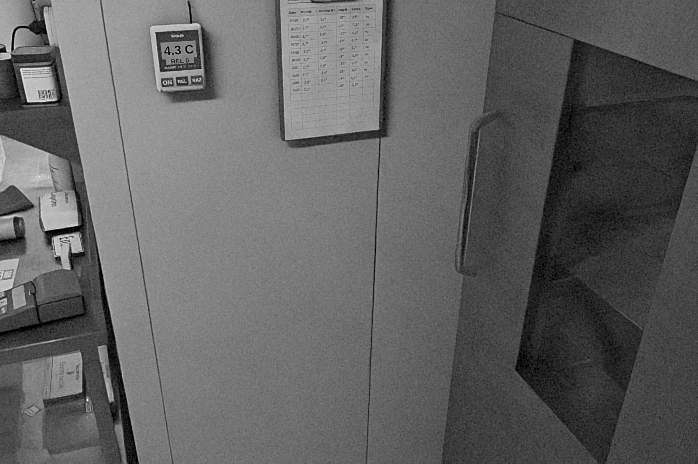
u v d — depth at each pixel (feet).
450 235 5.489
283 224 4.865
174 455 5.508
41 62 4.654
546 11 3.944
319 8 4.170
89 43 3.841
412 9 4.458
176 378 5.155
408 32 4.524
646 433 3.710
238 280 4.948
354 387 5.899
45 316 4.757
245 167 4.549
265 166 4.599
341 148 4.749
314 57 4.303
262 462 5.915
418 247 5.425
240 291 4.999
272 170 4.633
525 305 4.658
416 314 5.762
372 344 5.739
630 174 5.357
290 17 4.130
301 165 4.696
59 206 6.050
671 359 3.447
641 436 3.752
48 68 4.689
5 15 5.332
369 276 5.380
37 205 6.441
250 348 5.281
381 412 6.175
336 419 6.003
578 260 4.859
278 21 4.117
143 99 4.095
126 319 4.759
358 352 5.721
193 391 5.273
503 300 4.922
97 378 4.975
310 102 4.433
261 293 5.076
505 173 4.629
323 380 5.725
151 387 5.109
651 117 4.646
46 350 4.643
